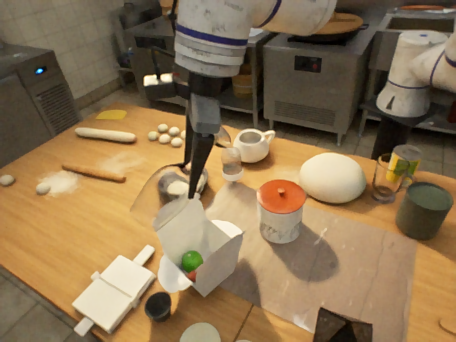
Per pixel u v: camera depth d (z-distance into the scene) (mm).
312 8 428
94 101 3497
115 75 3675
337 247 757
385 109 1234
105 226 877
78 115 2614
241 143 1014
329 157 906
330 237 782
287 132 2675
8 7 2551
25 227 900
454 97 2435
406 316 616
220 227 722
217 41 374
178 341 615
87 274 756
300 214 737
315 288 678
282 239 767
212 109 416
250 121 2875
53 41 2941
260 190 766
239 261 748
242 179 991
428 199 725
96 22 3281
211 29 366
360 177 857
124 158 1139
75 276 754
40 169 1127
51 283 744
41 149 1237
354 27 2072
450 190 879
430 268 695
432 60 1039
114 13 3047
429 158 2245
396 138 1304
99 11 3279
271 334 611
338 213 845
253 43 2203
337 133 2600
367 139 2496
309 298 661
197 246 752
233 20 366
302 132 2655
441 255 719
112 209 930
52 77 2336
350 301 649
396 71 1155
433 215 697
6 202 995
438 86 1070
